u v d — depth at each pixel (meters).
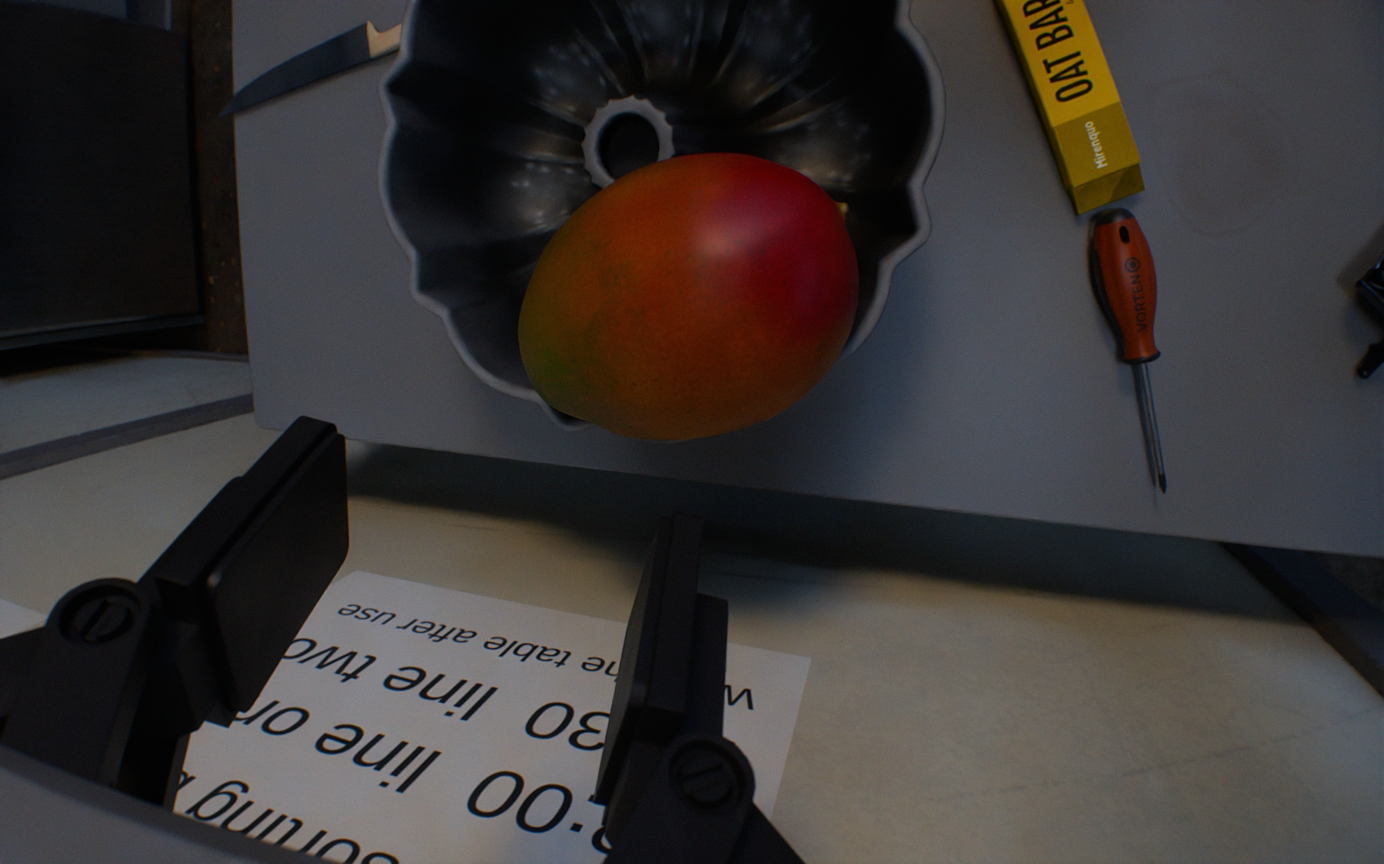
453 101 0.365
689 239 0.239
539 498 0.617
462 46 0.347
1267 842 0.247
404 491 0.621
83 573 0.429
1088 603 0.456
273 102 0.451
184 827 0.053
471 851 0.245
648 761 0.089
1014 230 0.356
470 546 0.511
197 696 0.089
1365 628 0.387
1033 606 0.451
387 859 0.238
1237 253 0.329
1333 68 0.295
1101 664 0.382
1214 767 0.294
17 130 0.961
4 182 0.958
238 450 0.721
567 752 0.301
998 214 0.356
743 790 0.084
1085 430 0.369
